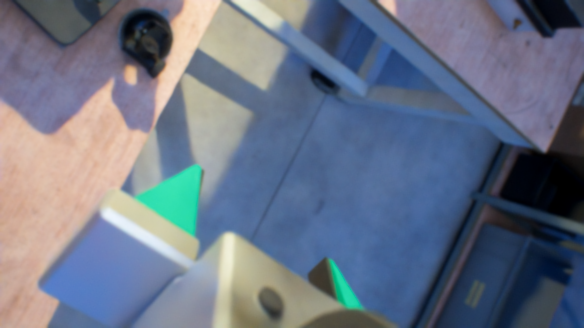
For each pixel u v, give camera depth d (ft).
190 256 0.396
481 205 6.946
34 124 1.831
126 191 4.671
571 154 6.429
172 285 0.384
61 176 1.912
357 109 5.850
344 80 4.603
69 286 0.389
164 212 0.441
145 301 0.401
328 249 6.035
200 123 4.910
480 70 2.875
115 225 0.369
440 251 7.075
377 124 6.046
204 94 4.873
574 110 6.662
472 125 6.906
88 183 1.966
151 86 2.017
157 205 0.442
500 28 2.892
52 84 1.835
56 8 1.629
